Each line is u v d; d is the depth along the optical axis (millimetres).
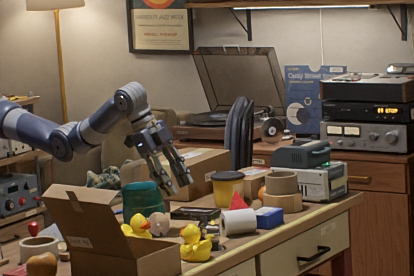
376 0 4867
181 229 2714
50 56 6149
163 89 5872
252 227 2863
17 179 5215
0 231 5099
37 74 6073
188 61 5752
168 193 2904
